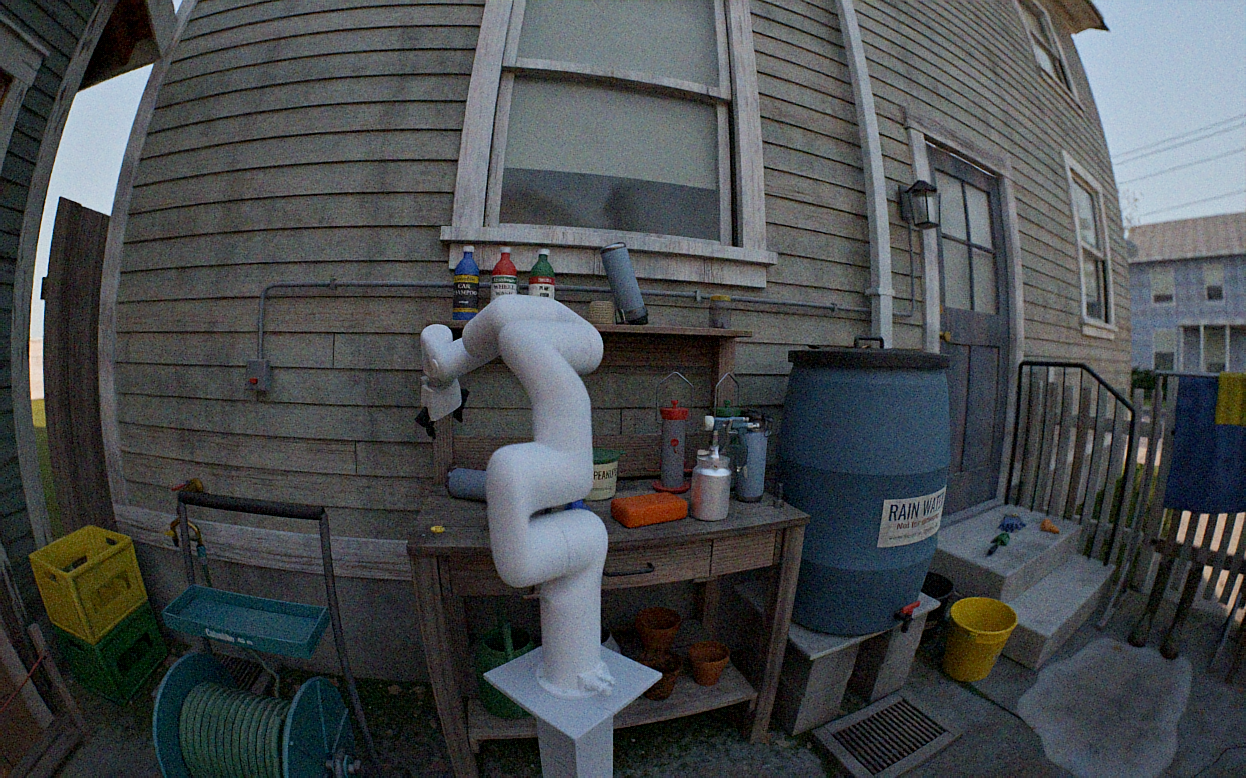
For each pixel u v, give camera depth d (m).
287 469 1.244
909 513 1.082
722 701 1.094
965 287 2.150
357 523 1.317
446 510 1.075
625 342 1.472
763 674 1.113
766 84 1.679
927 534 1.106
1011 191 2.162
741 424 1.116
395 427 1.352
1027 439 2.277
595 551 0.634
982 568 1.493
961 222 2.143
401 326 1.350
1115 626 1.086
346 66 1.244
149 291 1.060
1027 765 0.659
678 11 1.694
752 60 1.629
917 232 1.922
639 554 1.005
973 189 2.189
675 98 1.714
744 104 1.619
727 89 1.651
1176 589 0.979
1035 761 0.656
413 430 1.367
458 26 1.351
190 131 1.072
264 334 1.223
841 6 1.693
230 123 1.128
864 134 1.715
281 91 1.181
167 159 1.049
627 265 1.337
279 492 1.235
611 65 1.628
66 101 0.580
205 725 0.423
